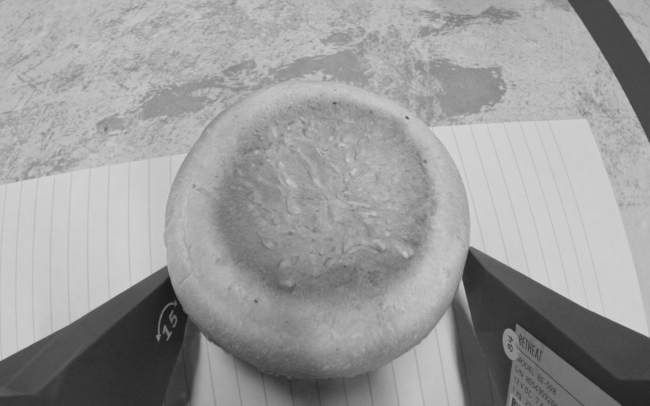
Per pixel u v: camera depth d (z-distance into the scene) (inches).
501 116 5.54
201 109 5.11
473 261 3.65
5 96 4.92
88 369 2.24
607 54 6.36
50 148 4.73
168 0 5.71
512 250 4.87
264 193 3.25
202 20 5.61
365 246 3.20
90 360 2.27
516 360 2.81
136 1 5.67
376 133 3.71
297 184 3.37
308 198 3.34
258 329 2.76
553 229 5.03
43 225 4.38
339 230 3.23
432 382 4.28
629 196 5.38
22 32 5.34
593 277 4.86
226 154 3.34
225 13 5.68
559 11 6.57
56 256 4.28
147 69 5.25
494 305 3.18
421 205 3.41
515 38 6.12
